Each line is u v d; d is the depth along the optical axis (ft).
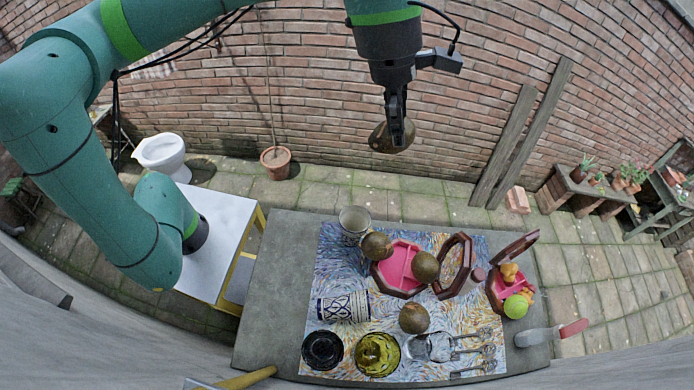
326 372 1.452
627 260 4.754
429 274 1.662
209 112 5.282
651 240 5.225
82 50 0.513
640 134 3.606
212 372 1.117
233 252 2.118
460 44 3.495
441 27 3.306
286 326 1.652
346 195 5.946
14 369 0.172
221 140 6.057
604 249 5.078
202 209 2.381
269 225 2.193
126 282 4.037
